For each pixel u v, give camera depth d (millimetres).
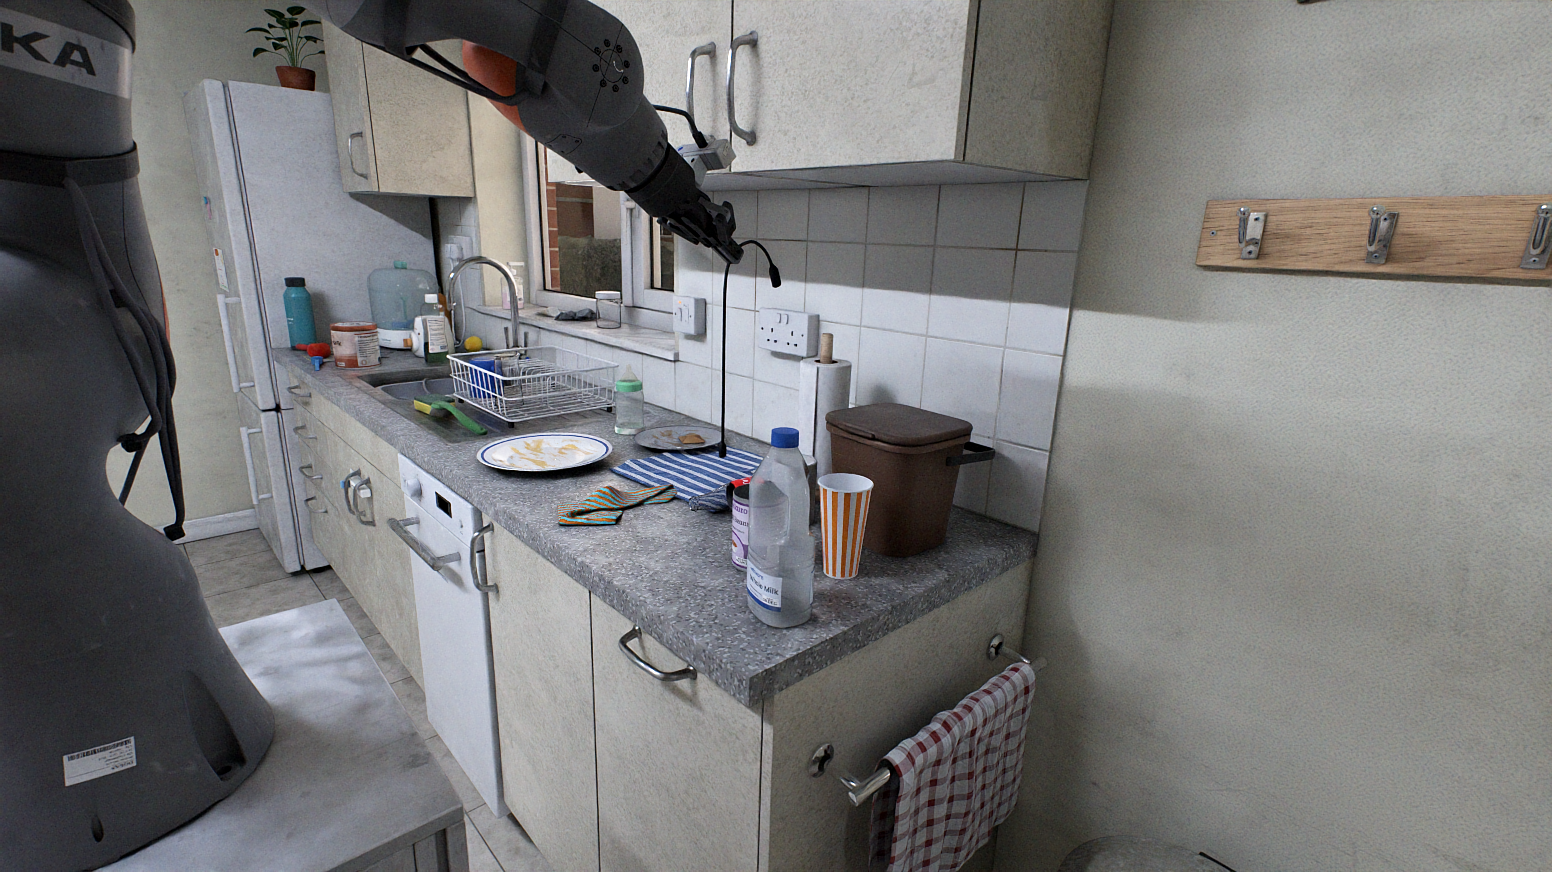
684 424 1784
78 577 534
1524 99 732
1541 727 795
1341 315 860
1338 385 872
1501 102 743
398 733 703
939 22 814
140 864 558
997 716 1022
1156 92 964
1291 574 939
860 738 961
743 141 1075
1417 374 820
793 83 985
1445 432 811
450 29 614
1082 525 1133
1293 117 864
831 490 966
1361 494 873
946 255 1225
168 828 583
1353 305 851
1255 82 885
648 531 1149
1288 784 982
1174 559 1041
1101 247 1046
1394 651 875
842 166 954
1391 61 796
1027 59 877
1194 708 1054
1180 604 1045
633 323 2302
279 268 2601
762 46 1017
